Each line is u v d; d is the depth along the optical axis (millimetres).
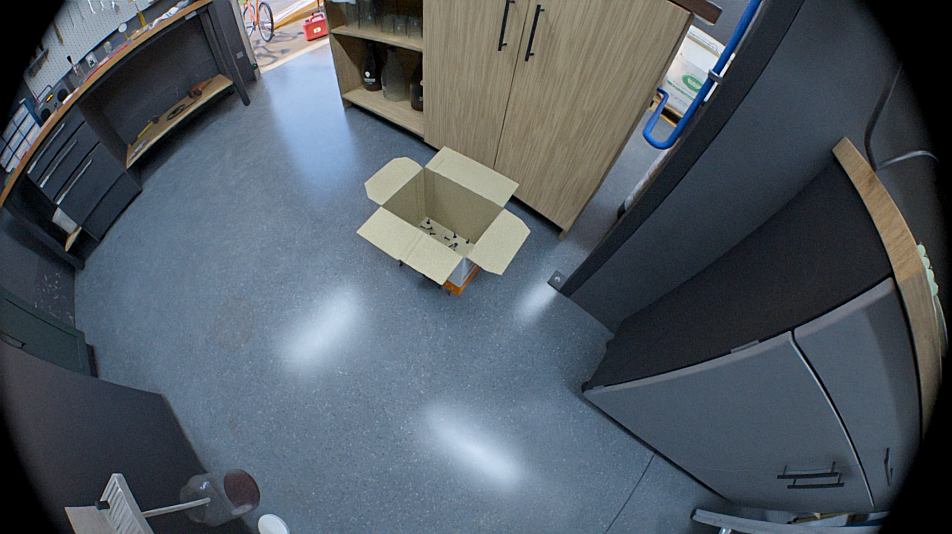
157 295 795
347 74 1210
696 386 356
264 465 620
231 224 985
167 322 756
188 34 883
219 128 1308
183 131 1320
